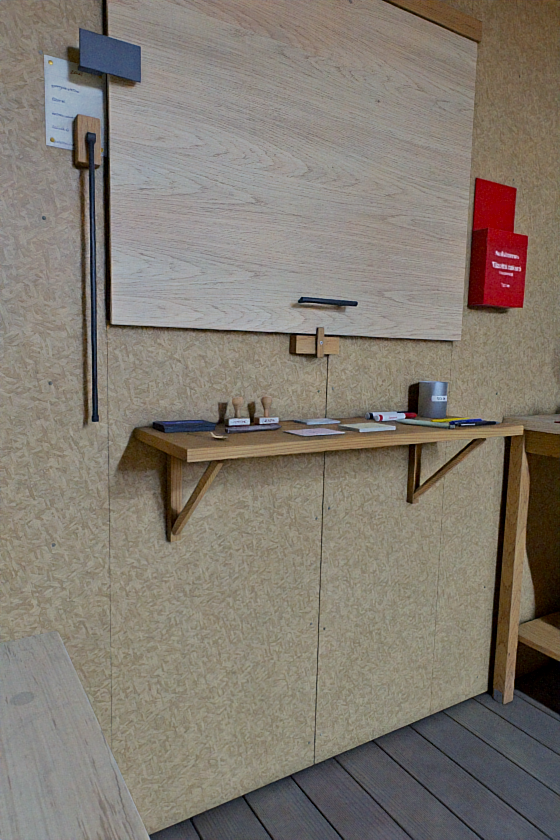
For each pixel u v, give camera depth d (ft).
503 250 5.141
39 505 3.503
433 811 4.482
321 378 4.490
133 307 3.560
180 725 4.192
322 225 4.217
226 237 3.833
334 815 4.419
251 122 3.837
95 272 3.374
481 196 5.151
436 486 5.309
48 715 0.901
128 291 3.534
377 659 5.169
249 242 3.925
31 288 3.341
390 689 5.302
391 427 3.953
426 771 4.912
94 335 3.408
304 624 4.685
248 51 3.772
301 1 3.933
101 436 3.651
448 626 5.626
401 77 4.448
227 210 3.816
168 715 4.131
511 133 5.287
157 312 3.643
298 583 4.605
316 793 4.636
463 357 5.298
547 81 5.462
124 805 0.728
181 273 3.698
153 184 3.543
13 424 3.375
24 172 3.253
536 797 4.650
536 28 5.299
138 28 3.397
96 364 3.437
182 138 3.606
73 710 0.915
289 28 3.908
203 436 3.430
